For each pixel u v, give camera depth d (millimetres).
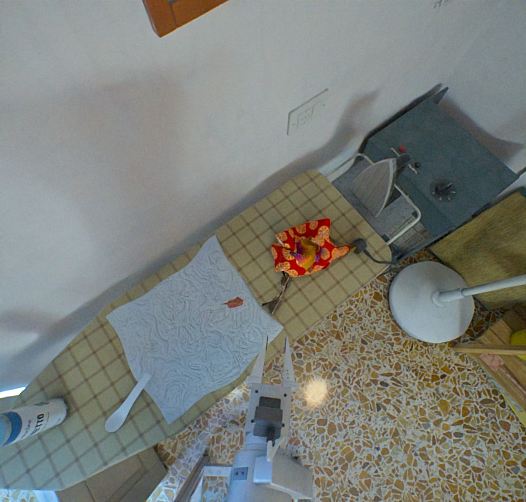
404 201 851
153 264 871
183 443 1457
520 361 1428
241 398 1510
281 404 543
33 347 819
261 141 709
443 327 1503
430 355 1557
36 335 777
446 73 1127
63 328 839
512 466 1421
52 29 308
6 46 298
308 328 747
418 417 1478
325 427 1470
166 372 720
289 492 440
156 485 1286
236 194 847
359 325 1603
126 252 728
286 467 445
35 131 374
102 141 442
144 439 682
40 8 291
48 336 822
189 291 774
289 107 669
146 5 328
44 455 676
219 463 1341
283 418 526
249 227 821
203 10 366
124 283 852
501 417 1476
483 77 1077
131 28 349
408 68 889
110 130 436
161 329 748
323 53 594
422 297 1522
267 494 430
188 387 710
